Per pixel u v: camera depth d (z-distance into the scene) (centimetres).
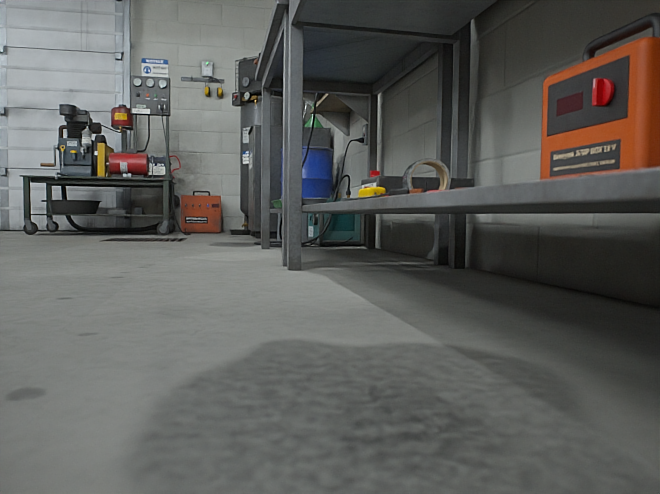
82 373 54.7
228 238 374.4
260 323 81.5
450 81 181.9
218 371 56.2
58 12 462.1
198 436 39.5
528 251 143.9
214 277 140.6
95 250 237.0
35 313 86.8
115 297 104.8
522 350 66.6
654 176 30.8
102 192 479.3
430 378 54.5
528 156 143.8
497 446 38.3
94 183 403.1
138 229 475.4
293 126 158.6
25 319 81.8
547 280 135.4
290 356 62.6
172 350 64.6
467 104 169.8
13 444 37.5
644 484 32.8
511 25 151.6
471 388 51.4
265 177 257.8
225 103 502.1
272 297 107.6
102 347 65.5
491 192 49.5
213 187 504.8
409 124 233.4
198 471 34.0
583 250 121.9
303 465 35.2
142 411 44.4
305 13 149.4
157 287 120.0
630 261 107.7
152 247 263.3
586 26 120.4
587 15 120.0
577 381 54.0
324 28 159.1
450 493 31.8
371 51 212.4
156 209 494.9
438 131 184.4
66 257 197.6
